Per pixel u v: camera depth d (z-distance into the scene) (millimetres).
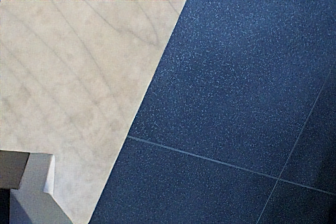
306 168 1611
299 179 1612
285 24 1424
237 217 1556
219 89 1399
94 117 301
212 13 1324
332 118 1593
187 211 1475
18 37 271
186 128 1393
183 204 1462
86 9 281
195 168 1443
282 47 1442
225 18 1344
